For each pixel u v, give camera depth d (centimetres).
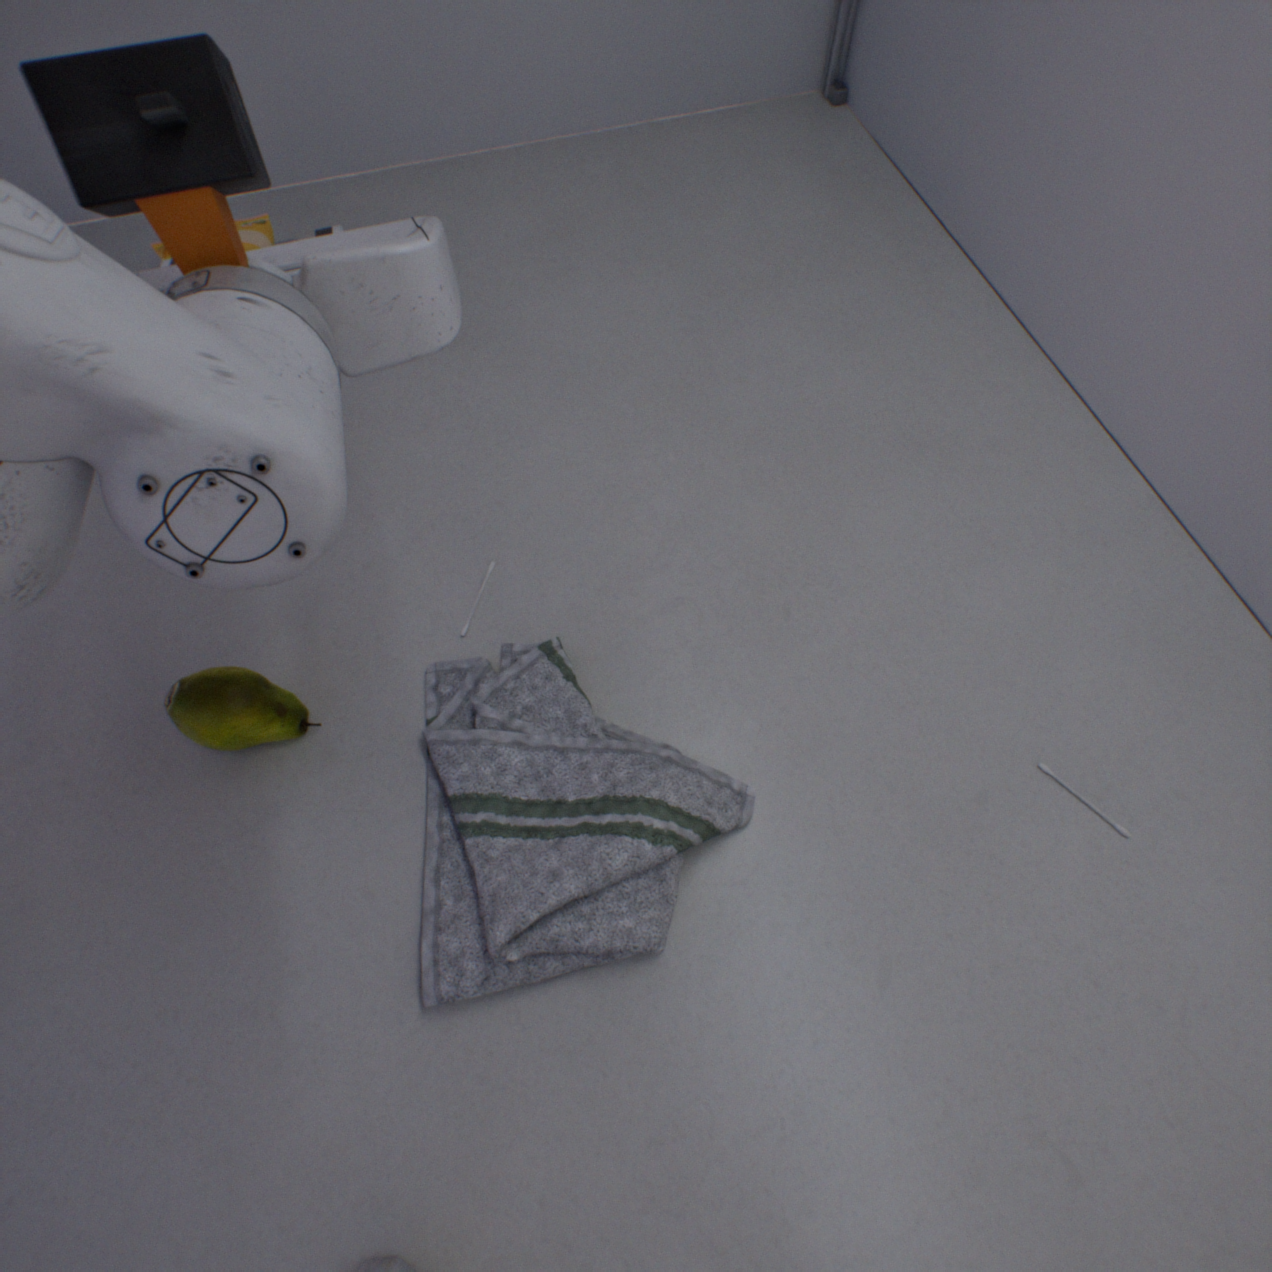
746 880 55.2
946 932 53.5
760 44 96.3
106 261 24.2
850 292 84.4
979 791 58.2
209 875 55.5
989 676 62.6
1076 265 73.2
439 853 55.5
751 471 72.7
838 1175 47.0
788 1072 49.5
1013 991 51.7
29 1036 50.7
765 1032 50.6
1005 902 54.4
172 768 59.2
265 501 26.1
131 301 23.6
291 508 26.5
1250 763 59.1
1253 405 60.6
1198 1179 46.8
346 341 37.7
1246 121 55.5
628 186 93.5
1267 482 61.1
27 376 21.8
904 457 73.5
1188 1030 50.6
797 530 69.5
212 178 30.5
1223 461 64.2
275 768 59.2
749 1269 44.9
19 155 83.6
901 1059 49.9
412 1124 48.3
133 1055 50.1
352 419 76.0
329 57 84.5
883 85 93.4
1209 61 56.9
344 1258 45.2
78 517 27.4
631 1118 48.4
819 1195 46.5
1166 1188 46.6
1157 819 57.1
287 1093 49.1
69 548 28.0
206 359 24.8
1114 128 65.7
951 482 72.0
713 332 81.6
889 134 94.8
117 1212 46.2
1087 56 66.3
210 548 26.6
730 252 87.7
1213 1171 47.0
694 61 95.7
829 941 53.2
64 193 87.7
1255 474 61.9
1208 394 63.9
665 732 60.5
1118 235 68.0
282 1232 45.7
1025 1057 49.9
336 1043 50.4
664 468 72.9
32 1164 47.4
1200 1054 49.9
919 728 60.5
